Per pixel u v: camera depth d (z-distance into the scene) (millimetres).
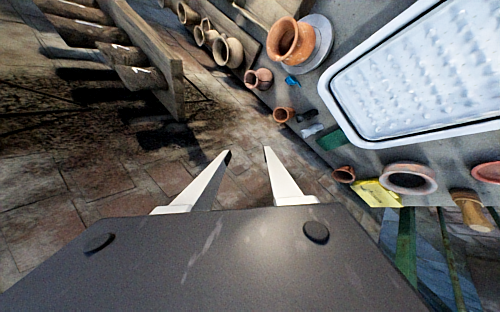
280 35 308
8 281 167
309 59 354
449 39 220
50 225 202
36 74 306
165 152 326
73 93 314
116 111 332
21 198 202
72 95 310
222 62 523
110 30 276
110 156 279
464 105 243
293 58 325
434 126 270
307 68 369
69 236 203
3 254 175
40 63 323
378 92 310
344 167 464
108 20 301
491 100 224
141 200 261
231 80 639
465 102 241
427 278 1368
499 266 905
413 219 493
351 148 452
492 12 188
